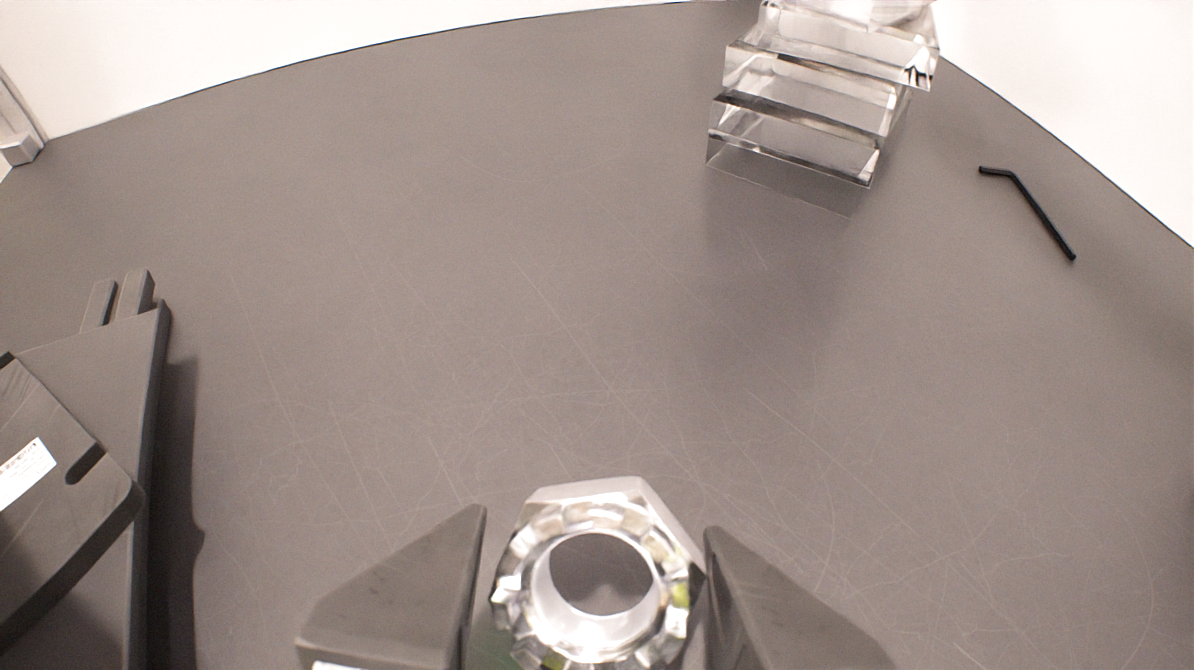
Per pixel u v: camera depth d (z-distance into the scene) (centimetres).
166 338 25.4
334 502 20.7
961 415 23.6
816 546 20.0
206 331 26.0
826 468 22.0
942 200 33.8
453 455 22.2
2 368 18.9
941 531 20.2
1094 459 22.0
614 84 41.8
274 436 22.4
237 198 33.0
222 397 23.6
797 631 11.6
